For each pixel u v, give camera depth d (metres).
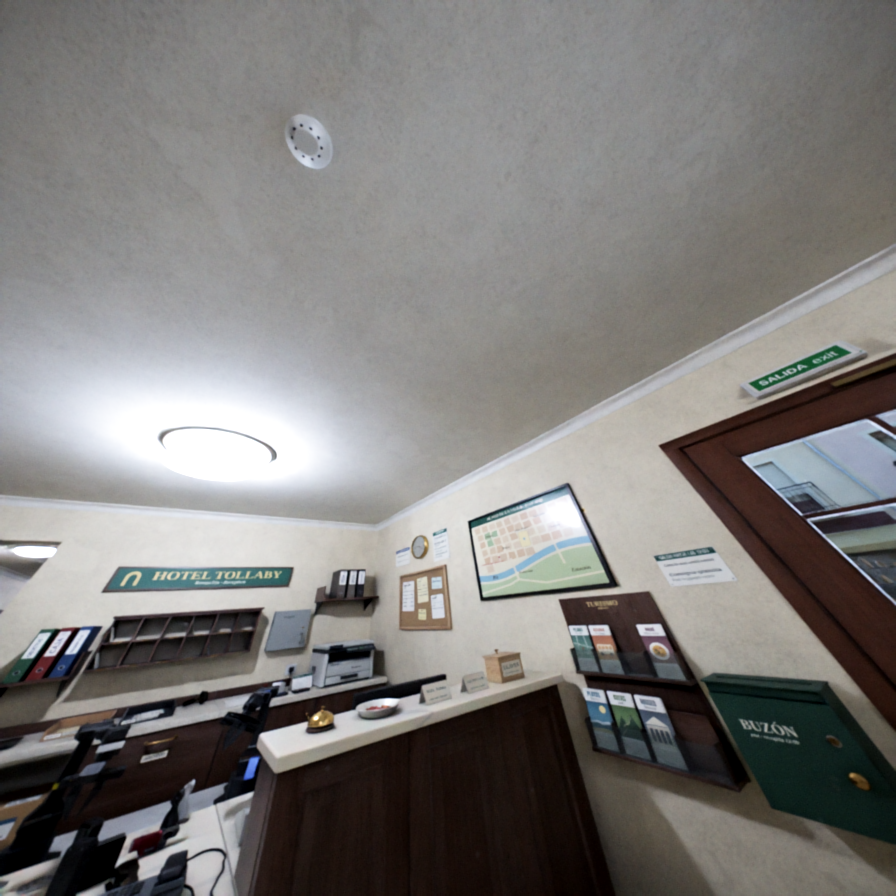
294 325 1.160
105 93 0.632
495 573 2.018
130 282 0.972
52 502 2.401
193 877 0.785
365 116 0.689
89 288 0.979
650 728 1.081
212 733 1.817
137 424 1.628
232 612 2.436
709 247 1.016
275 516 3.202
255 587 2.769
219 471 1.887
